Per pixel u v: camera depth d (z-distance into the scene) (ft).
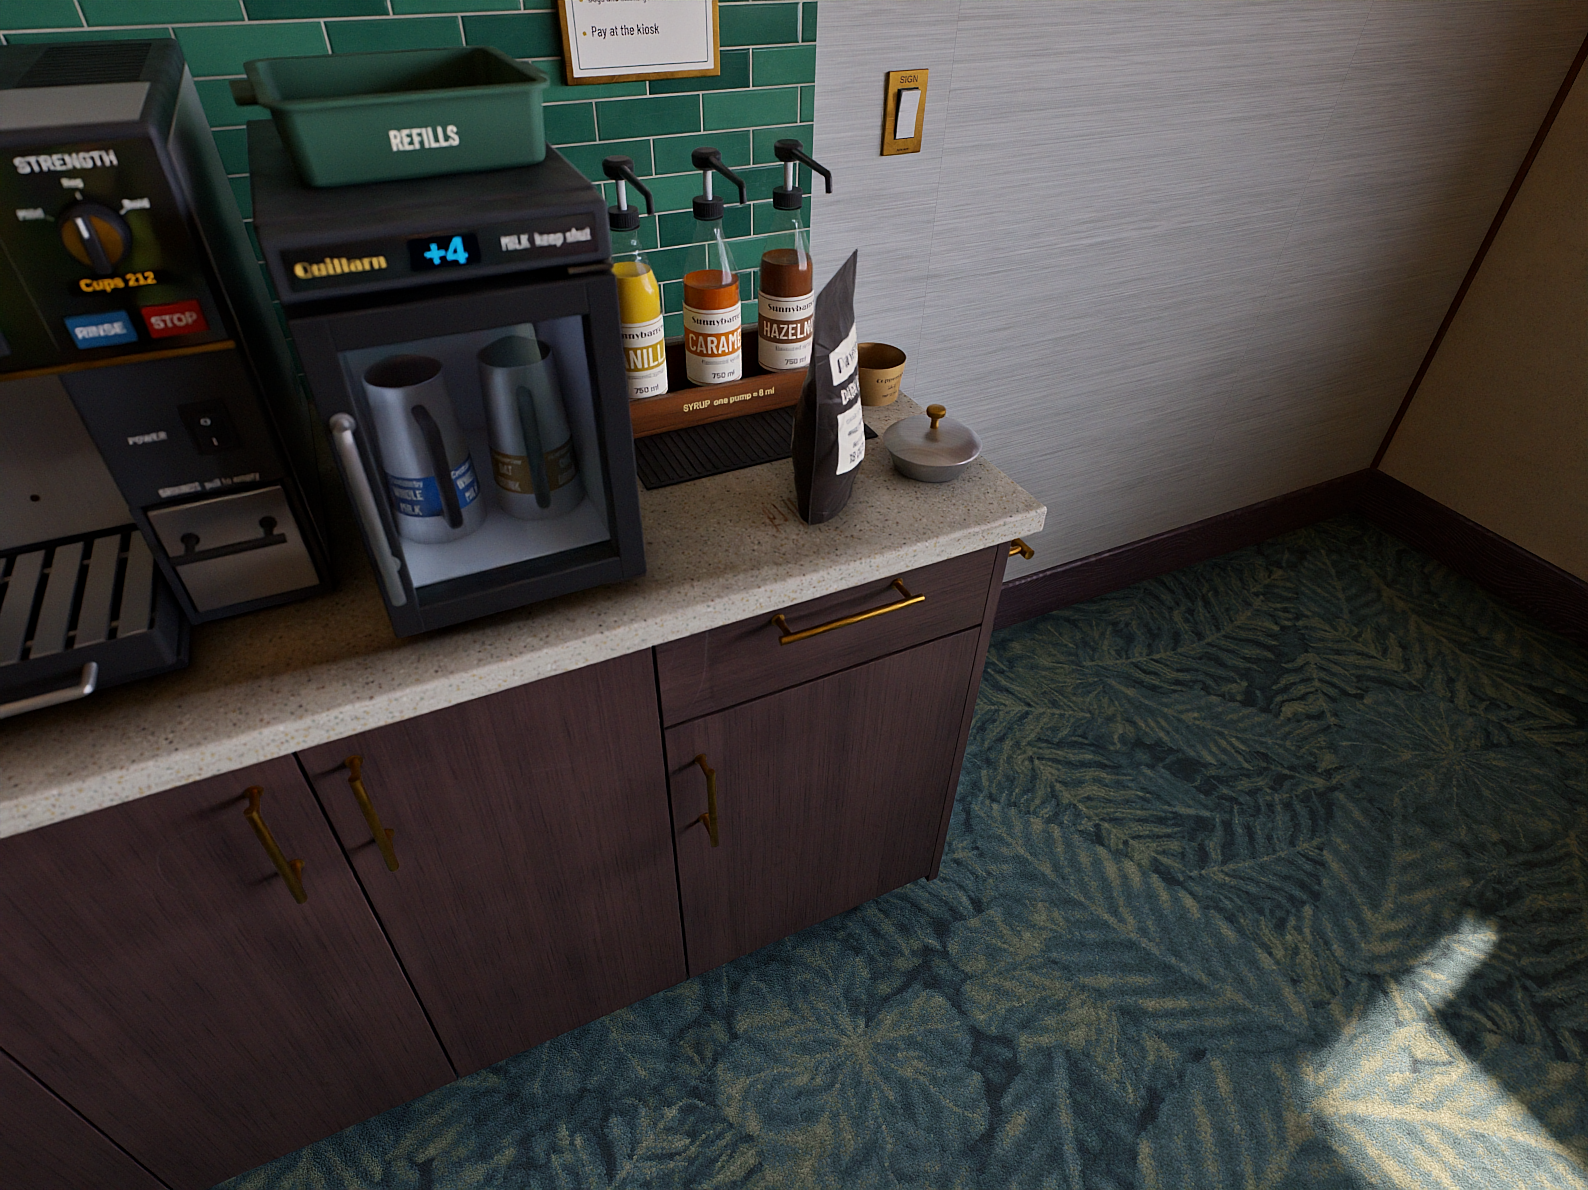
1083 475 6.812
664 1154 4.390
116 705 2.597
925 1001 5.001
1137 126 5.156
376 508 2.460
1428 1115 4.584
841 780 4.236
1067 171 5.129
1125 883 5.601
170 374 2.388
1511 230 7.116
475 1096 4.581
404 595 2.509
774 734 3.802
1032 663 7.128
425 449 2.775
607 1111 4.536
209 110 3.296
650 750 3.516
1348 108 5.785
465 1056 4.225
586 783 3.466
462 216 2.142
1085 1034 4.874
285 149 2.429
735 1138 4.450
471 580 2.813
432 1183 4.279
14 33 2.963
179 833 2.783
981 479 3.625
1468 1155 4.444
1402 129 6.114
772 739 3.816
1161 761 6.369
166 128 2.240
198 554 2.572
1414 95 5.974
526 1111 4.530
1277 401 7.343
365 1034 3.791
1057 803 6.069
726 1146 4.422
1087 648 7.275
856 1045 4.809
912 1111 4.559
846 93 4.314
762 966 5.143
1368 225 6.546
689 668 3.340
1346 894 5.566
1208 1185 4.325
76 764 2.429
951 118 4.627
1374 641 7.397
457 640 2.835
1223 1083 4.689
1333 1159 4.421
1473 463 7.824
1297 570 8.129
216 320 2.352
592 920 4.023
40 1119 3.250
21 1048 3.015
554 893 3.786
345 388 2.240
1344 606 7.743
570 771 3.387
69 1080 3.199
